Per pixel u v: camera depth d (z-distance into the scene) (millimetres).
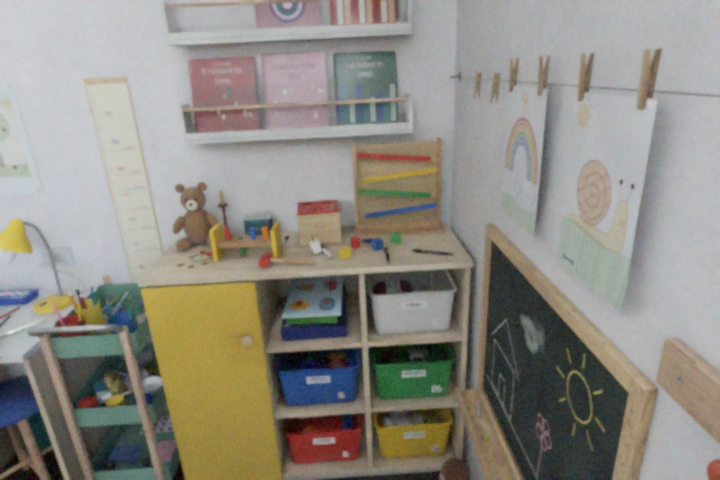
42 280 1886
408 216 1801
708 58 525
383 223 1775
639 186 613
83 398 1691
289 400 1697
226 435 1667
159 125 1696
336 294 1723
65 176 1745
